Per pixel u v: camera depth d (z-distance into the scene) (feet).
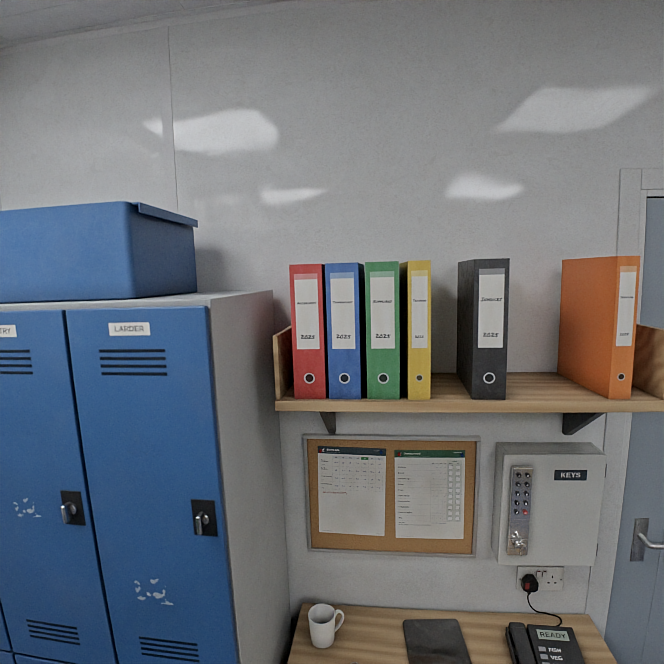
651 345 2.993
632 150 3.459
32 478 2.779
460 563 4.212
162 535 2.710
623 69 3.371
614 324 2.859
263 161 3.865
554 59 3.431
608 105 3.431
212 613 2.756
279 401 3.185
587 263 3.188
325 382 3.201
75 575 2.858
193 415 2.550
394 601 4.369
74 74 3.961
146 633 2.856
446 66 3.549
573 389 3.221
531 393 3.162
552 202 3.607
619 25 3.322
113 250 2.711
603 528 3.952
